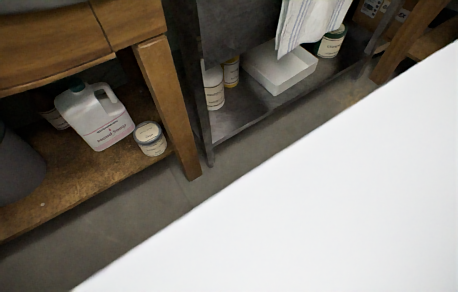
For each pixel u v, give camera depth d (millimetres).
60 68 489
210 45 643
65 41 461
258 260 227
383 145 285
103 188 965
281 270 223
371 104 314
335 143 287
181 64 1277
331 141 288
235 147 1263
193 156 1015
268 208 250
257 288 216
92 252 1026
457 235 239
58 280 983
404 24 1201
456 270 226
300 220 244
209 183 1168
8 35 423
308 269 223
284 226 242
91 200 1134
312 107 1386
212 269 224
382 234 238
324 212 248
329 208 250
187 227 242
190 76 706
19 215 916
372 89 1446
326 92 1439
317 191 259
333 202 253
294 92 1178
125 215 1099
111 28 487
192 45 633
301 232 239
